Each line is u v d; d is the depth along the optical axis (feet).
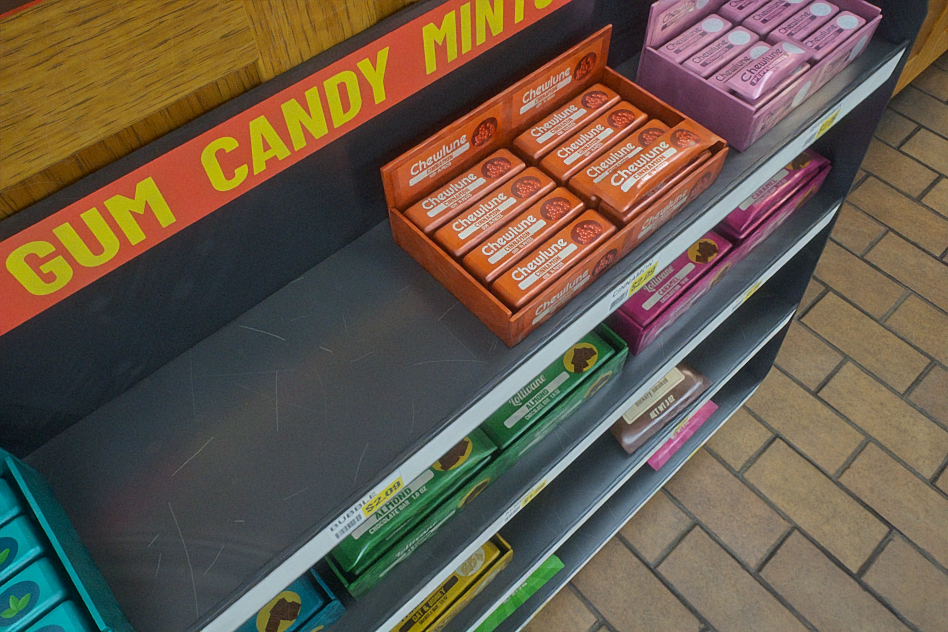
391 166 1.325
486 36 1.383
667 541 3.289
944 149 4.669
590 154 1.504
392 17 1.200
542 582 2.635
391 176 1.342
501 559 2.072
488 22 1.362
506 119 1.489
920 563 3.216
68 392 1.220
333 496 1.195
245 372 1.330
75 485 1.212
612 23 1.667
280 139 1.187
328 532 1.173
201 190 1.141
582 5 1.539
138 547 1.153
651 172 1.410
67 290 1.085
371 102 1.280
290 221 1.333
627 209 1.416
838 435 3.567
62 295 1.084
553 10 1.478
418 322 1.386
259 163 1.189
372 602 1.612
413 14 1.218
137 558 1.143
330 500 1.191
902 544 3.264
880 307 3.989
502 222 1.408
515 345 1.354
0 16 0.760
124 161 1.019
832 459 3.497
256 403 1.294
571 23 1.553
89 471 1.226
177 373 1.331
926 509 3.352
